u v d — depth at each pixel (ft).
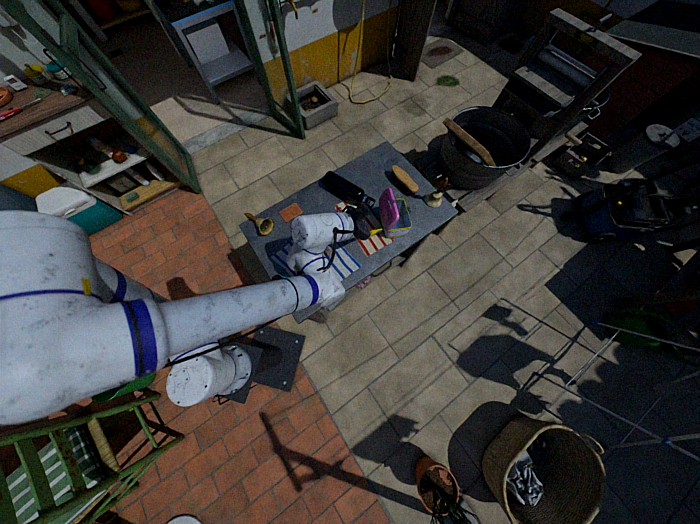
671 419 4.748
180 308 1.295
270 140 7.501
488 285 5.778
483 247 6.131
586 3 7.515
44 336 0.875
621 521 4.216
